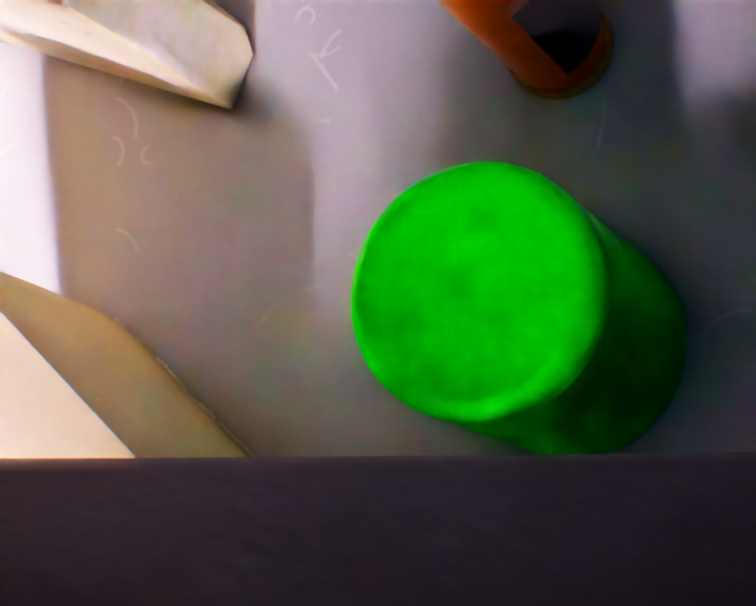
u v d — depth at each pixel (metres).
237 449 0.627
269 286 0.649
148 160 0.680
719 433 0.574
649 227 0.597
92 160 0.690
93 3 0.567
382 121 0.644
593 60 0.604
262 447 0.638
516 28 0.555
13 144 0.707
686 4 0.607
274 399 0.640
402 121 0.641
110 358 0.602
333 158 0.649
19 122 0.708
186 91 0.661
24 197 0.700
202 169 0.670
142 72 0.653
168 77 0.641
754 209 0.584
